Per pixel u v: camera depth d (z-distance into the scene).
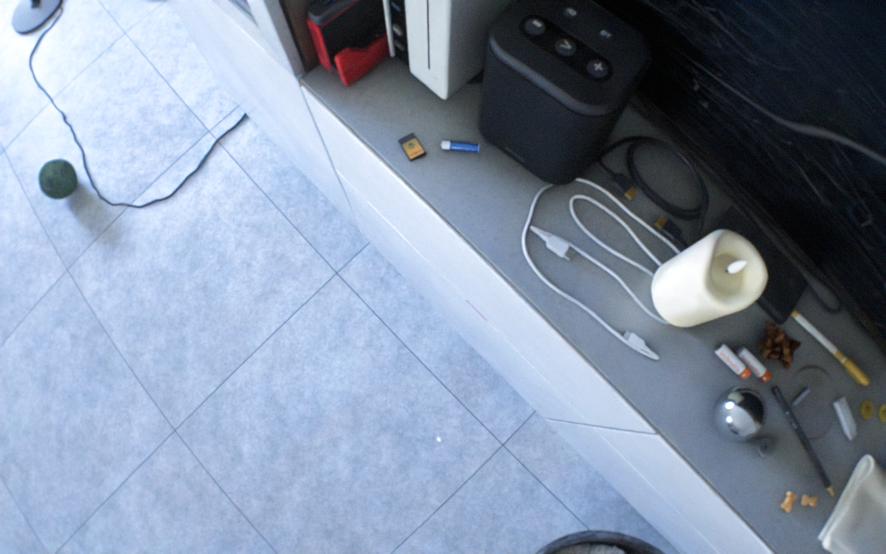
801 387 0.531
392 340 1.304
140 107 1.474
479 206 0.582
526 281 0.562
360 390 1.273
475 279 0.668
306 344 1.300
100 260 1.352
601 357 0.542
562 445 1.241
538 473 1.224
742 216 0.566
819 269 0.520
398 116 0.610
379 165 0.620
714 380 0.535
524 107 0.484
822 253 0.502
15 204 1.398
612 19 0.453
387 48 0.610
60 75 1.517
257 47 0.655
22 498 1.175
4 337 1.291
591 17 0.454
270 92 0.824
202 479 1.211
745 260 0.457
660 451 0.565
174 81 1.496
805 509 0.495
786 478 0.505
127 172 1.419
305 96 0.653
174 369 1.280
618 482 0.986
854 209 0.425
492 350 0.989
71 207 1.392
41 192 1.406
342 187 0.969
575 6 0.457
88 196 1.401
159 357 1.287
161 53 1.525
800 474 0.506
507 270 0.565
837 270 0.497
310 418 1.255
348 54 0.567
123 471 1.210
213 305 1.322
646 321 0.551
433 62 0.535
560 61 0.439
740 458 0.513
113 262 1.350
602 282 0.562
